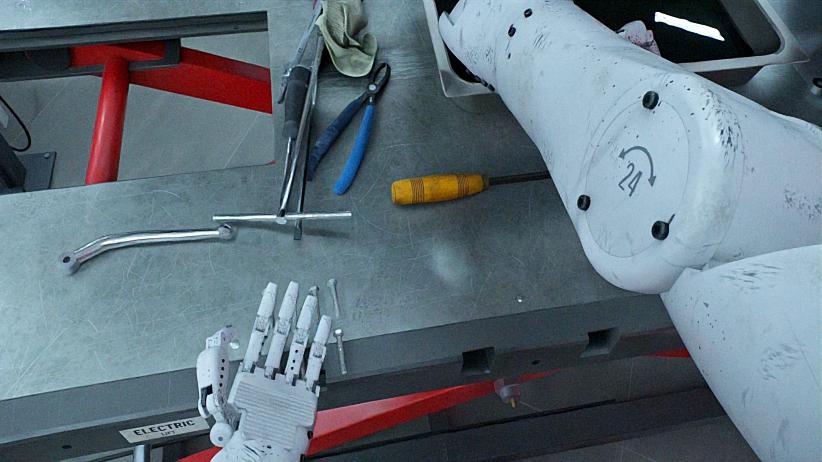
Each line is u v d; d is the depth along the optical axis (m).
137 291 0.654
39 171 1.597
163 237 0.677
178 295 0.653
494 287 0.675
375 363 0.622
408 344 0.635
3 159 1.490
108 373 0.604
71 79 1.793
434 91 0.840
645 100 0.256
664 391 1.355
